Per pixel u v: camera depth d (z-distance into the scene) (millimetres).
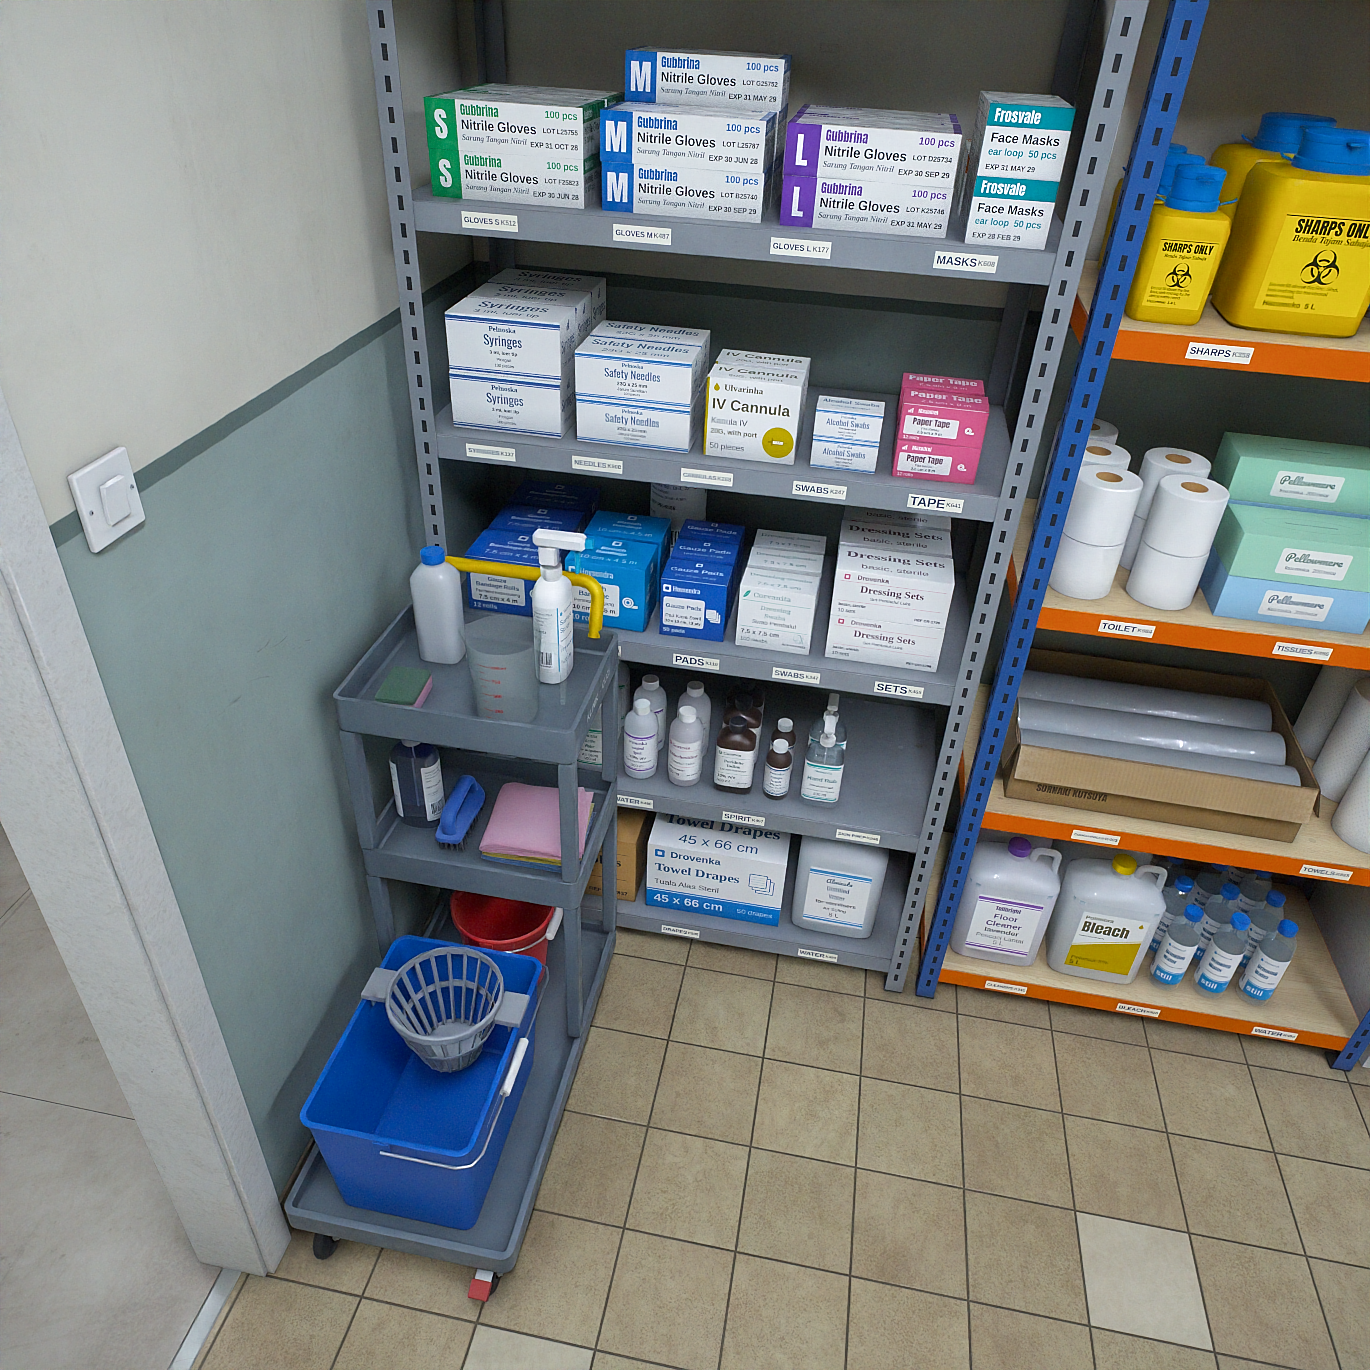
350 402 1599
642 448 1709
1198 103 1658
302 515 1504
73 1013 2139
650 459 1677
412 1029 1780
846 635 1838
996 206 1398
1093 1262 1809
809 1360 1661
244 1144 1570
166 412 1176
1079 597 1717
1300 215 1360
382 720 1599
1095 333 1446
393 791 1981
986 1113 2039
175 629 1247
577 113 1448
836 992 2269
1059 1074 2120
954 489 1624
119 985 1316
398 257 1566
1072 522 1673
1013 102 1358
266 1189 1663
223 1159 1538
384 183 1609
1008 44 1660
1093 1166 1957
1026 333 1899
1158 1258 1819
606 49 1768
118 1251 1754
